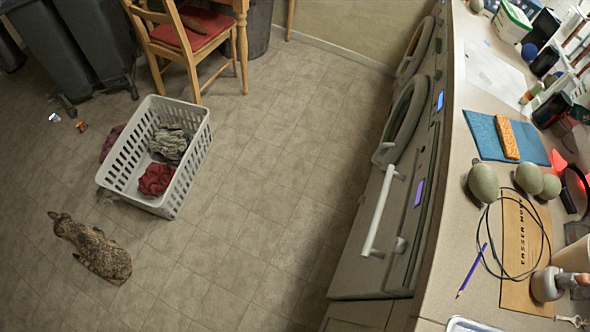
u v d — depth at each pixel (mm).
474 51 678
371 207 1019
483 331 331
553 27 604
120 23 1369
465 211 430
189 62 1226
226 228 1294
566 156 531
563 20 754
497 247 402
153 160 1421
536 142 529
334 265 1253
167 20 1005
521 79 656
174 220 1279
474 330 333
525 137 532
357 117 1675
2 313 913
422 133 795
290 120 1617
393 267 539
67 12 960
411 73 1253
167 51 1248
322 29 1830
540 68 651
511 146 489
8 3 810
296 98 1702
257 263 1230
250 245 1266
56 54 1120
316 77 1808
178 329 1055
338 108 1694
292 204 1379
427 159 611
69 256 1130
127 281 1122
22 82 1649
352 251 1001
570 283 289
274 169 1460
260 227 1311
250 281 1189
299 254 1266
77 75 1309
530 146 521
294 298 1170
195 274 1179
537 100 573
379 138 1615
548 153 525
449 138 515
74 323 985
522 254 393
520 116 571
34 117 1496
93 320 1011
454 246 399
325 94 1740
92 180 1334
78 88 1360
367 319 615
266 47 1846
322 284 1208
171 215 1292
